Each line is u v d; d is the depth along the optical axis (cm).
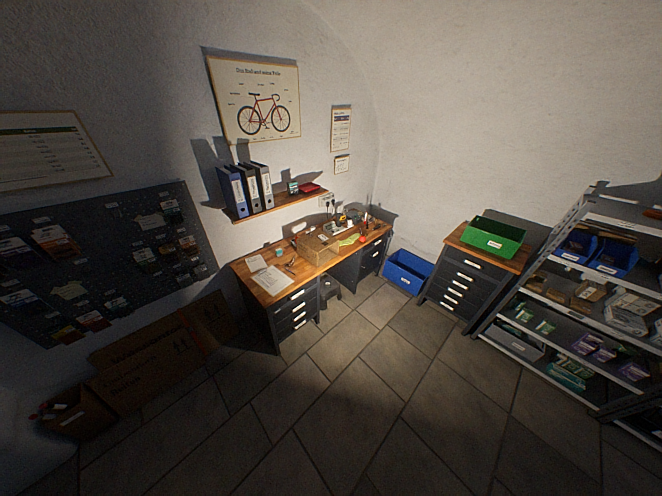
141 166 120.1
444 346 215.2
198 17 109.3
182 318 175.6
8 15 77.5
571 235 154.8
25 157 90.9
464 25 118.1
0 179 89.3
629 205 137.4
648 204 141.3
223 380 185.5
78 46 89.7
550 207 177.0
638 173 136.6
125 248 129.5
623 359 160.4
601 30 96.9
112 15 92.0
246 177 137.4
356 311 247.6
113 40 94.9
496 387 186.2
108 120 104.2
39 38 83.2
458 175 216.7
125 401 161.5
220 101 128.3
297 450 150.6
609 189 149.5
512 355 197.5
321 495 134.3
